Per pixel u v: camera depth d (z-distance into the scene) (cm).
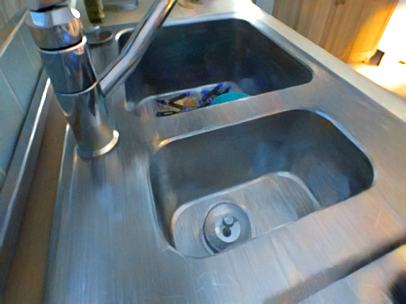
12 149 26.8
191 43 67.1
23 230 22.4
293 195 40.3
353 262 20.8
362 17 214.1
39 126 30.8
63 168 27.2
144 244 21.4
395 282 20.1
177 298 18.5
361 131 32.9
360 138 31.9
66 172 26.8
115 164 28.0
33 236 22.0
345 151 33.1
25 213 23.7
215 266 20.2
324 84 41.7
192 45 67.5
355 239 22.0
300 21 191.7
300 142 39.8
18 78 31.5
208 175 37.6
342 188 34.1
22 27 35.8
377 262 21.3
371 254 21.4
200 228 35.7
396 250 22.1
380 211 24.2
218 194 40.2
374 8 214.3
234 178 40.4
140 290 18.8
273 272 19.9
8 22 28.8
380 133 32.7
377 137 32.1
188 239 34.7
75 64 22.1
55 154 29.3
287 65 52.2
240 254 20.9
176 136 31.7
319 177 38.4
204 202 39.1
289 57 51.2
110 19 64.6
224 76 76.9
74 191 25.2
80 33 21.7
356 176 31.6
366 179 29.4
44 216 23.5
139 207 24.0
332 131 34.8
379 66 250.7
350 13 207.3
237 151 37.2
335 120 34.6
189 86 74.2
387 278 20.3
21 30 35.2
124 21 63.6
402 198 25.3
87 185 25.8
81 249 21.0
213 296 18.6
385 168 28.2
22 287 19.1
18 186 23.4
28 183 25.3
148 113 65.8
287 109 36.7
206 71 73.6
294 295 19.0
